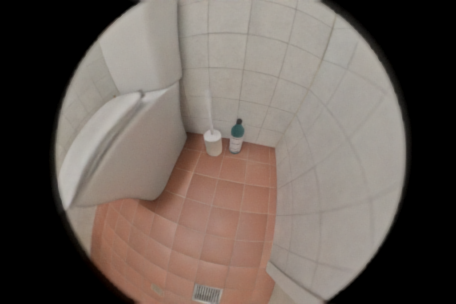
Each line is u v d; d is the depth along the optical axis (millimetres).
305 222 225
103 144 109
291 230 276
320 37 110
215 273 259
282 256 241
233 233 386
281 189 464
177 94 363
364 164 89
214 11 121
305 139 338
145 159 288
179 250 308
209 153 595
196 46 245
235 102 459
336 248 81
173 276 211
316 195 223
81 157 58
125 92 256
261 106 449
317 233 159
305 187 287
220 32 197
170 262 258
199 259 297
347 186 124
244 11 117
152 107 238
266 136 610
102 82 219
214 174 549
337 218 122
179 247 317
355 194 97
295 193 337
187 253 306
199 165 573
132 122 180
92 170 80
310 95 298
